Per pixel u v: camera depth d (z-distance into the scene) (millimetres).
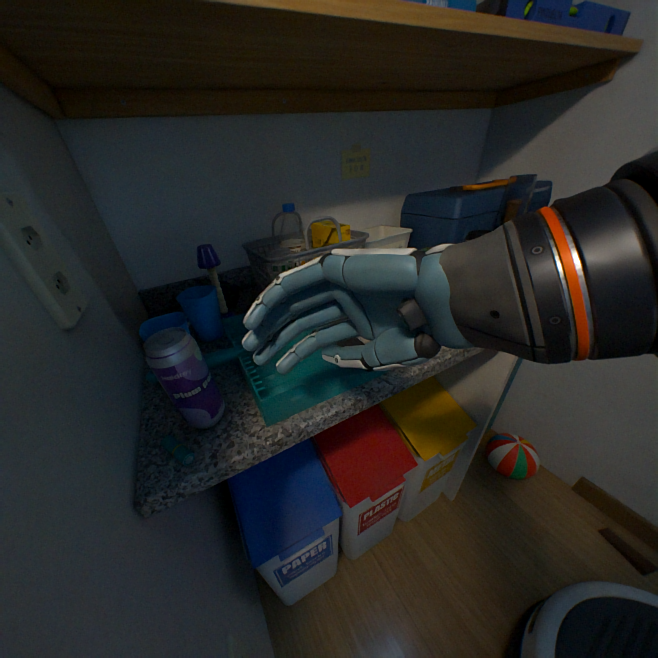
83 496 200
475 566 854
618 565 825
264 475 653
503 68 598
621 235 72
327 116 658
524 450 993
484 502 1008
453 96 766
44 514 161
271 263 535
